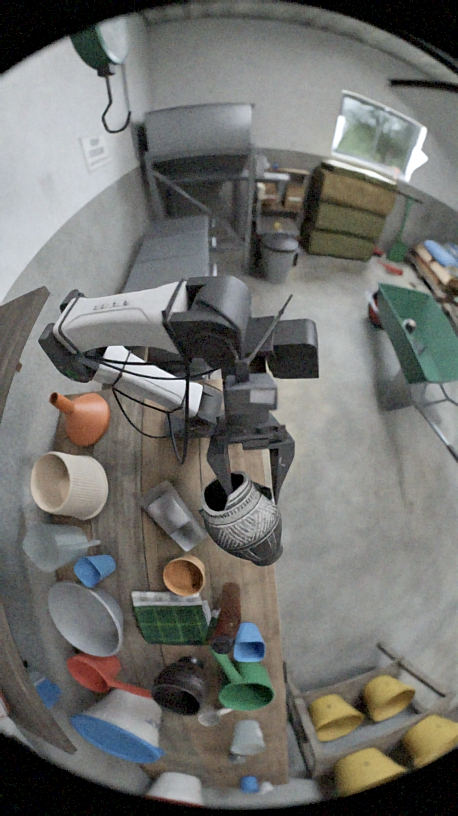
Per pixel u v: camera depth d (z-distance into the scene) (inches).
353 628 35.65
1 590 7.61
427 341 55.83
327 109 32.23
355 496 50.68
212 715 8.38
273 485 10.98
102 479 18.90
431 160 38.87
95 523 18.28
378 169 54.40
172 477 20.66
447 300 87.95
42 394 20.01
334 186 56.74
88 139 14.52
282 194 74.19
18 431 15.78
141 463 21.29
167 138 30.72
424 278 89.53
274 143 50.68
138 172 38.27
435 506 48.13
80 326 8.55
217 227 89.47
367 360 66.96
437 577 38.76
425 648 27.29
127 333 8.85
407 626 33.17
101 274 32.43
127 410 23.19
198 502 19.82
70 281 23.85
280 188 58.03
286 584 42.29
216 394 18.08
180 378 13.30
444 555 41.44
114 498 19.48
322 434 57.14
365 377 64.36
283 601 40.43
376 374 64.97
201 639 13.50
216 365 9.25
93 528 18.04
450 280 72.56
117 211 33.49
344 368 65.34
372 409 60.18
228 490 10.27
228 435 10.19
